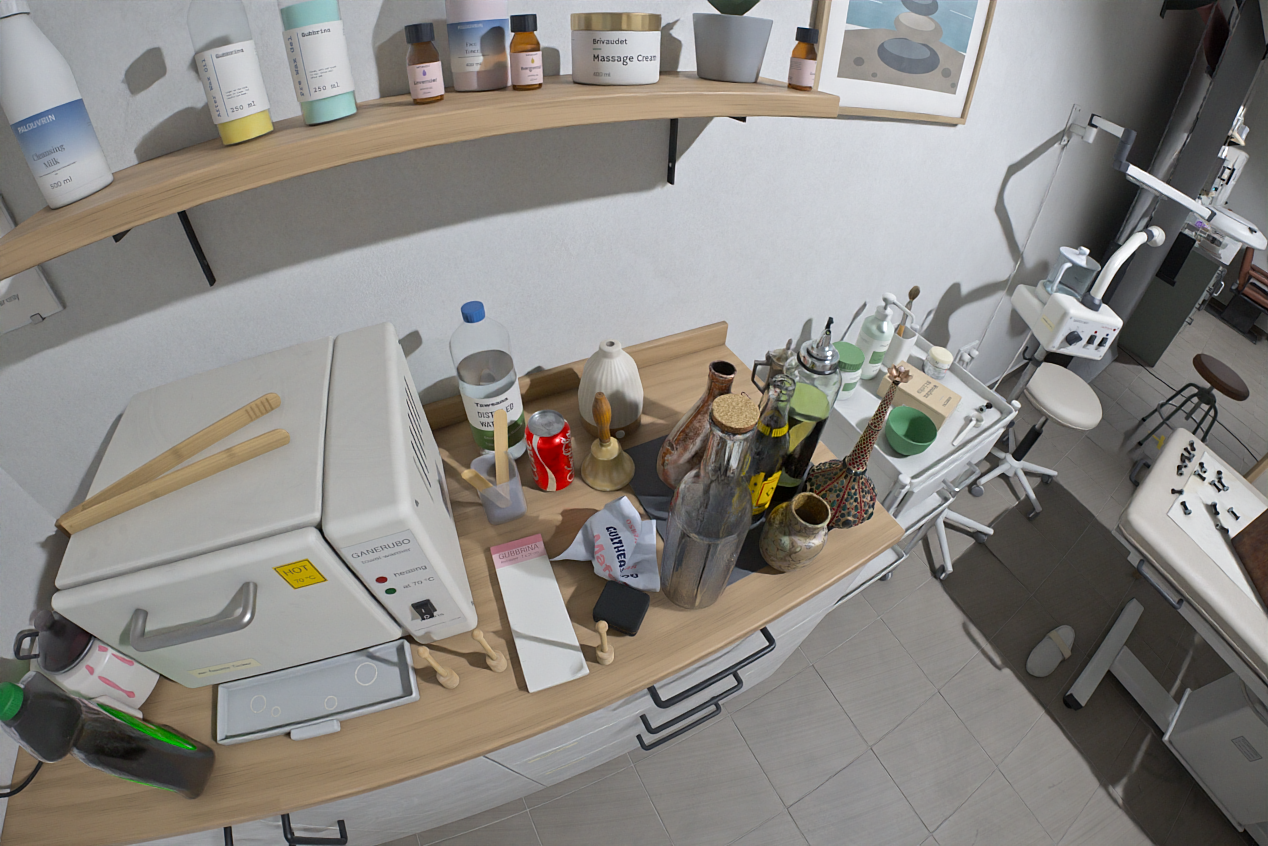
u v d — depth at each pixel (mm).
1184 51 1232
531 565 599
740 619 558
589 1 499
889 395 512
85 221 251
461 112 358
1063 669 1154
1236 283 3173
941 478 862
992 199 1158
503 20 407
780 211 850
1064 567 1440
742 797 1005
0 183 288
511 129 386
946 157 959
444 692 478
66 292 392
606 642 483
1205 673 1012
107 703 333
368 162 511
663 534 649
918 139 884
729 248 854
